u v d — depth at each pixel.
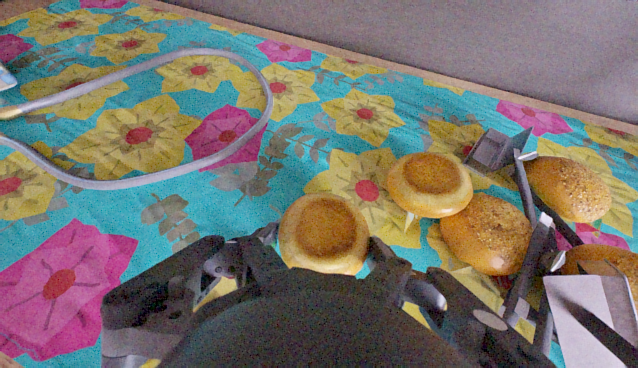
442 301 0.104
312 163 0.228
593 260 0.160
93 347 0.137
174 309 0.069
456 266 0.174
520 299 0.150
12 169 0.201
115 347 0.060
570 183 0.187
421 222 0.200
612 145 0.276
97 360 0.134
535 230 0.160
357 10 0.329
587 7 0.247
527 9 0.265
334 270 0.134
